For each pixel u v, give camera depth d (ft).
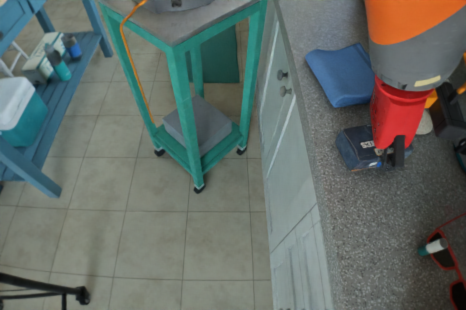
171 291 3.623
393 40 0.728
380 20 0.711
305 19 2.193
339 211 1.242
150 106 5.564
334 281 1.137
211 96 5.757
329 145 1.457
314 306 1.775
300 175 2.211
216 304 3.543
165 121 3.997
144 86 5.901
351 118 1.572
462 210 1.239
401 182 1.332
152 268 3.791
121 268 3.773
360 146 1.315
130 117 5.387
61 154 4.858
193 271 3.784
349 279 1.070
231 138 4.244
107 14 2.430
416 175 1.356
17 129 3.742
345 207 1.254
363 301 1.018
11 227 4.025
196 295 3.603
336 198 1.280
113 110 5.489
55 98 4.715
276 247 3.095
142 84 5.937
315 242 1.756
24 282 2.230
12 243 3.878
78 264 3.772
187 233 4.094
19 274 3.618
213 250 3.958
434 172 1.368
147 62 6.376
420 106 0.928
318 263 1.683
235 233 4.107
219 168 4.752
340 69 1.721
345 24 2.178
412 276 1.067
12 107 3.596
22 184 4.480
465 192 1.298
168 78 6.058
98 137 5.093
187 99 2.494
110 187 4.503
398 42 0.719
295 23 2.149
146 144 5.018
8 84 3.790
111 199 4.380
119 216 4.220
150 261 3.846
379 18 0.709
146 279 3.702
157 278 3.715
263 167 4.069
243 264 3.852
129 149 4.948
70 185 4.502
